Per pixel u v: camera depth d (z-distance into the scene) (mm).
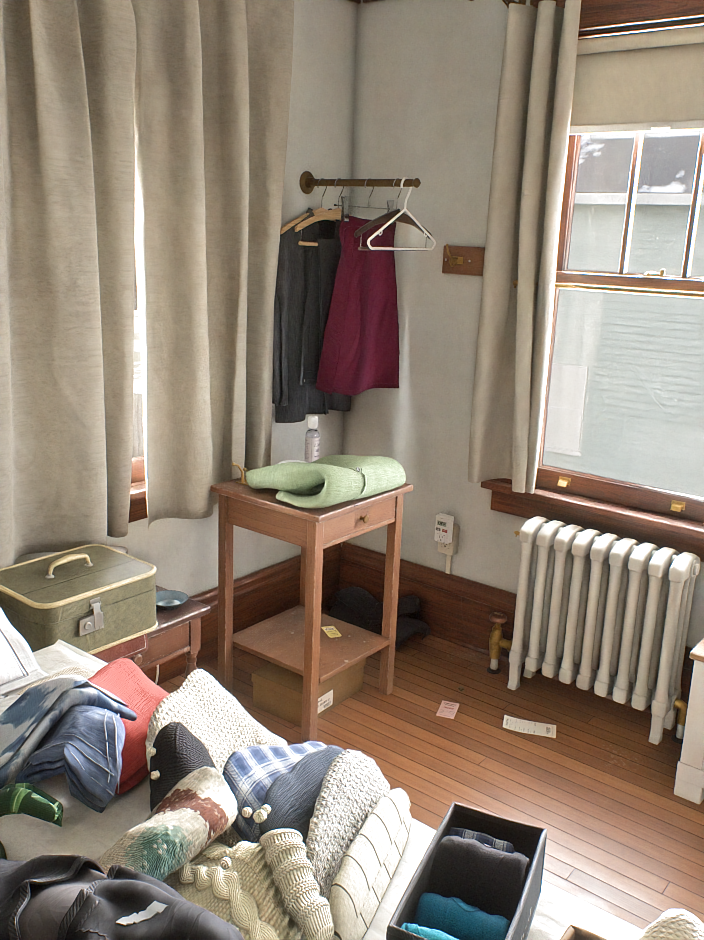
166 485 2880
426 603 3609
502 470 3235
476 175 3159
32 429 2484
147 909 994
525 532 3056
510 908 1202
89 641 2254
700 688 2537
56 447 2495
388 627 3066
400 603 3518
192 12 2512
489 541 3395
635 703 2918
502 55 3023
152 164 2613
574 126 2918
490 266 2967
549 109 2864
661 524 2906
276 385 3246
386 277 3279
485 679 3273
